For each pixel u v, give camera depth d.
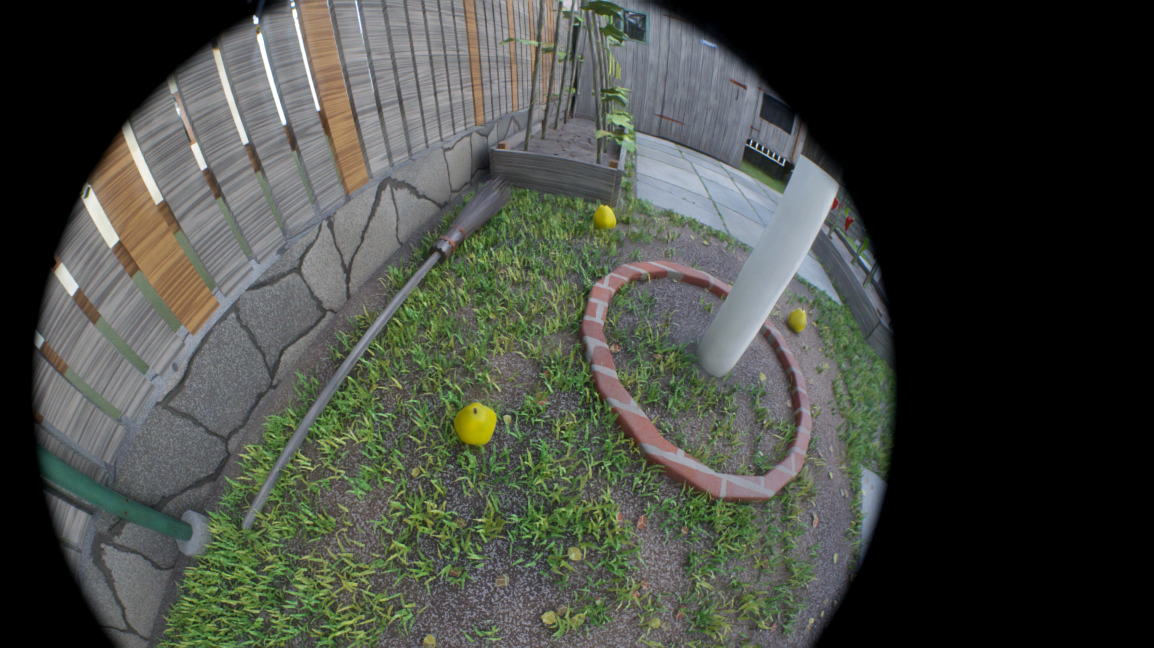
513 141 1.339
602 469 0.563
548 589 0.486
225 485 0.632
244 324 0.619
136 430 0.408
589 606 0.452
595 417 0.660
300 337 0.809
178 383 0.488
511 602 0.480
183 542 0.499
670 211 1.174
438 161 1.053
